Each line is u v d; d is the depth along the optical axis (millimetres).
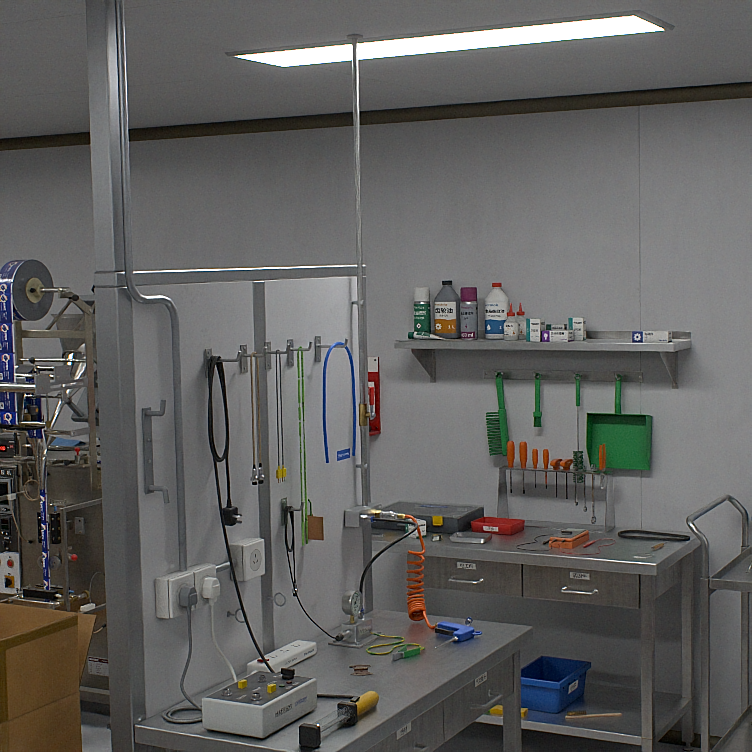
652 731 4766
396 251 5702
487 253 5519
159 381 3069
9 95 4901
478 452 5607
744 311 5076
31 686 3305
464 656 3465
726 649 5209
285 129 5893
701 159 5103
